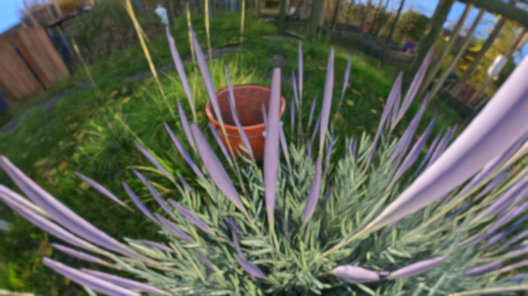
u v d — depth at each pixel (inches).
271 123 2.48
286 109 38.29
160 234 18.71
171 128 31.24
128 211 19.89
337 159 27.65
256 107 28.97
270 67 56.54
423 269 3.09
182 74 7.96
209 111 21.38
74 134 28.87
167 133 31.15
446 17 22.70
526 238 12.05
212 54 67.15
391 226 7.59
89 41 59.10
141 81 49.95
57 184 19.55
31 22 62.87
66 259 12.97
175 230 6.71
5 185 16.35
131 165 23.84
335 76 52.85
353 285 11.76
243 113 29.81
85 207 18.24
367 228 2.08
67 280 10.87
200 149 2.58
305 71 55.29
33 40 34.42
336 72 56.06
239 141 21.51
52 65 48.98
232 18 150.08
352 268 2.25
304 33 114.45
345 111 39.36
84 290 11.12
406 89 40.95
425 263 3.09
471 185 3.31
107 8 56.58
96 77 57.72
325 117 6.38
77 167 23.55
